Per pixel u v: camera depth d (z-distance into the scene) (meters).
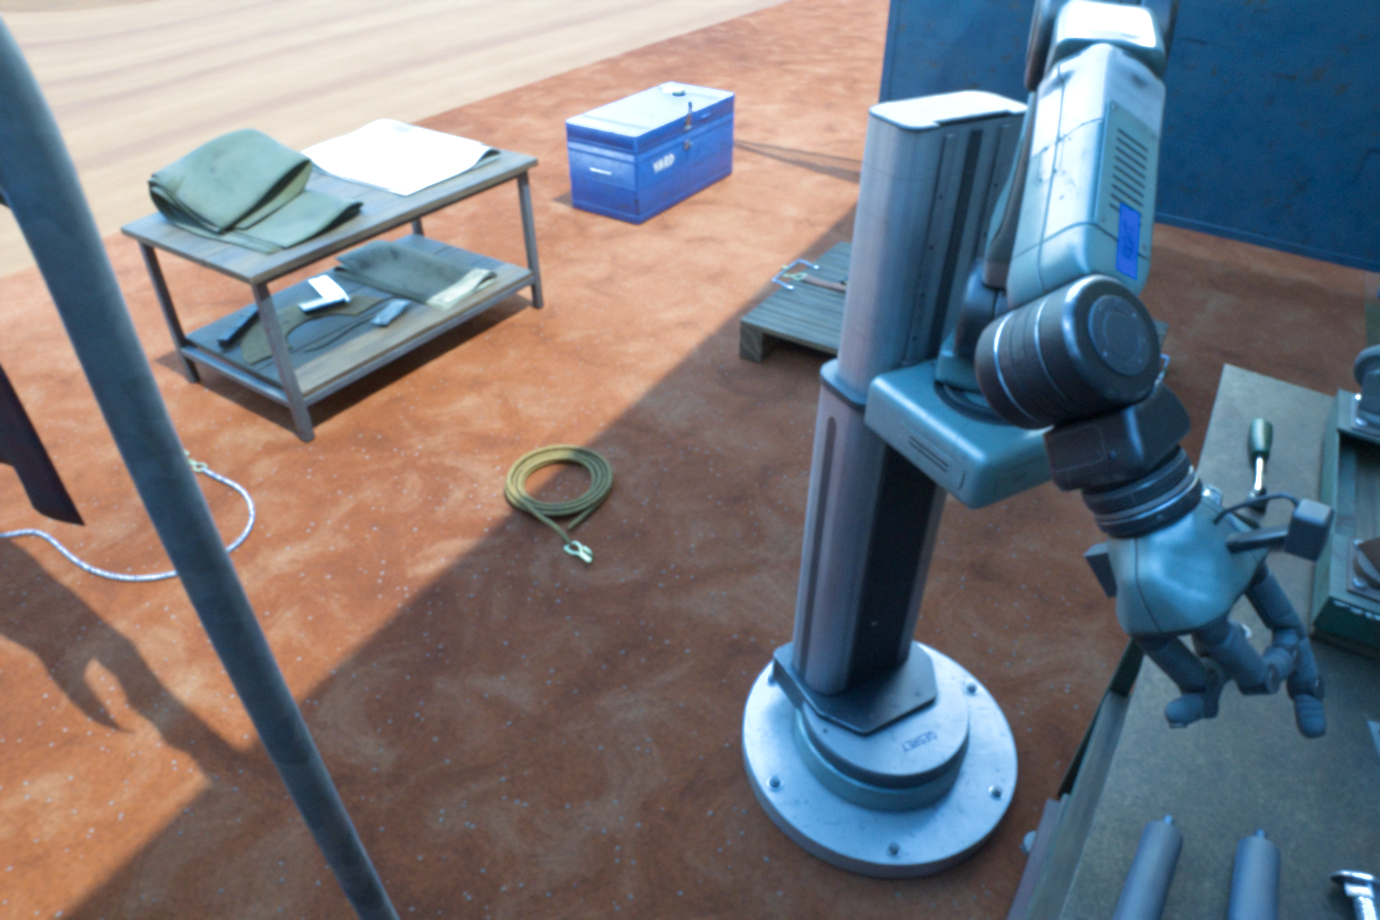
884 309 1.032
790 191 3.826
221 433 2.330
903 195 0.946
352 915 1.311
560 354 2.678
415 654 1.729
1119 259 0.467
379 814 1.452
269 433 2.331
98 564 1.919
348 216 2.229
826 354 2.689
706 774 1.518
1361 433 0.819
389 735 1.578
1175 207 3.324
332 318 2.549
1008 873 1.375
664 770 1.524
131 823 1.417
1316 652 0.662
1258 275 3.200
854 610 1.350
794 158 4.184
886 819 1.403
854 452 1.153
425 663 1.711
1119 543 0.477
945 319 1.077
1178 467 0.454
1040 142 0.530
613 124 3.394
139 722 1.583
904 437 1.028
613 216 3.541
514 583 1.886
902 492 1.235
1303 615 0.694
